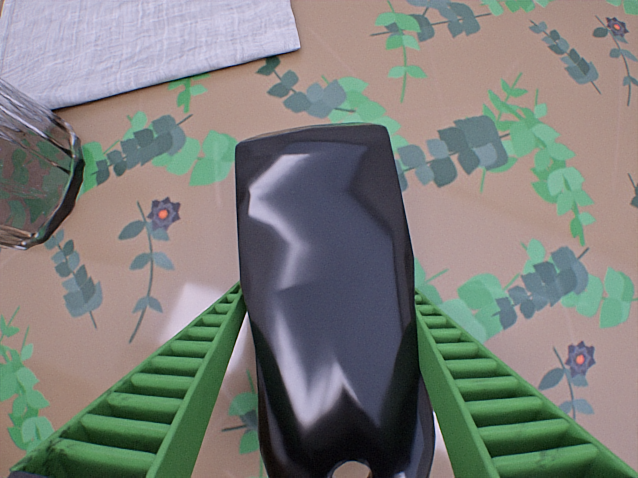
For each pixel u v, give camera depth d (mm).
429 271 163
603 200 166
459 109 177
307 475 104
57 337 162
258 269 127
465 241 164
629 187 167
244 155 127
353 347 116
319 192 129
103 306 165
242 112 181
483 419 81
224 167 175
